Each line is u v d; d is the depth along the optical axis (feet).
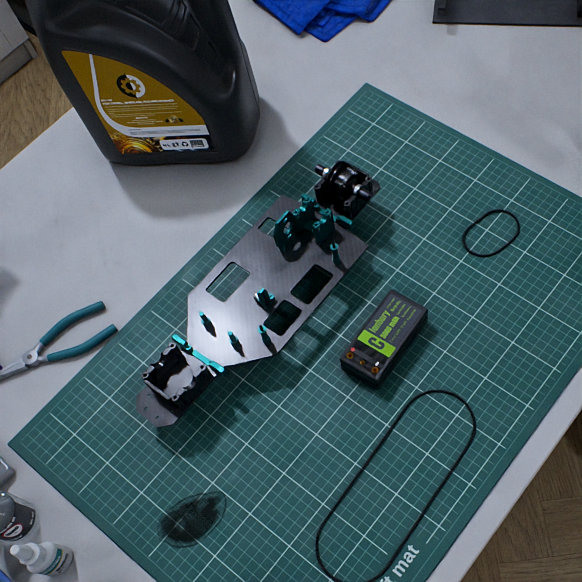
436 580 1.848
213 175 2.457
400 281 2.217
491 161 2.385
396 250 2.265
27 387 2.167
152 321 2.221
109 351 2.187
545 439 1.984
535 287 2.174
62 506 2.003
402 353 2.087
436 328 2.140
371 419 2.034
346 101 2.554
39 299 2.296
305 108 2.554
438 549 1.871
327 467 1.985
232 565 1.892
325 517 1.927
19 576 1.930
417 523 1.897
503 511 1.910
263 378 2.112
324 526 1.917
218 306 2.094
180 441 2.048
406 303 2.088
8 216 2.446
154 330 2.207
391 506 1.927
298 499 1.953
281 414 2.060
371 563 1.868
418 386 2.066
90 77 2.084
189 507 1.963
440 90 2.544
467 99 2.517
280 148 2.485
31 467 2.058
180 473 2.008
